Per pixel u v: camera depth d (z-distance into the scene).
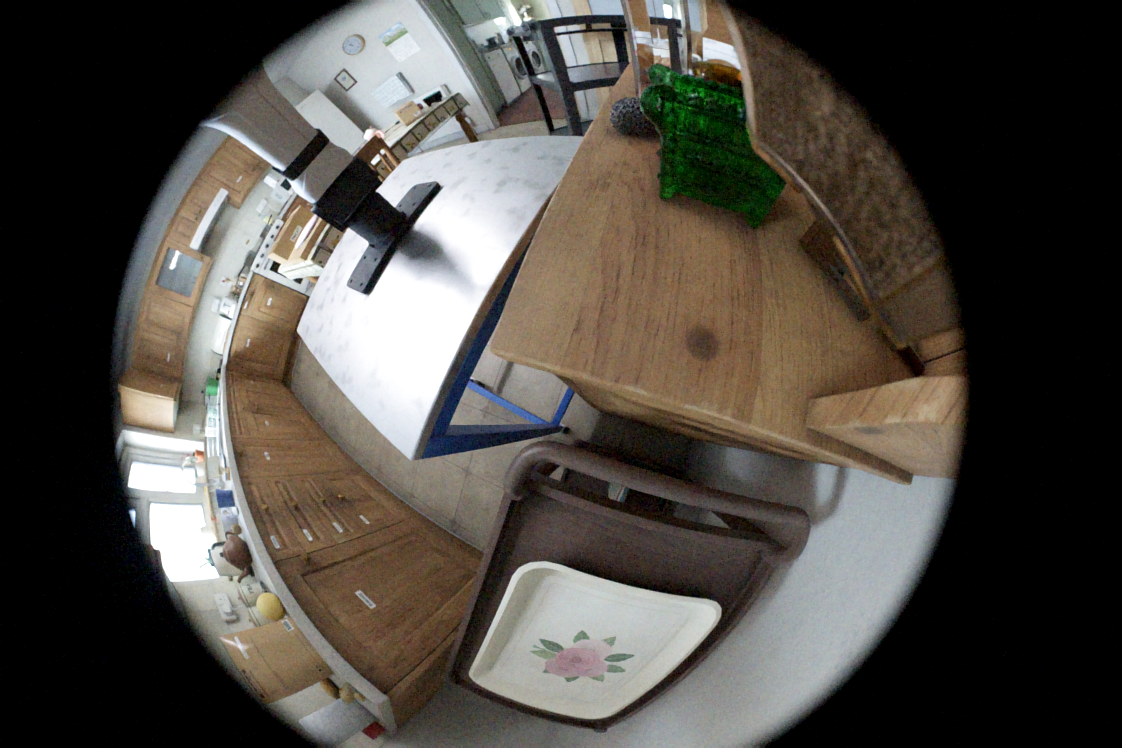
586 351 0.129
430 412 0.209
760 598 0.186
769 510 0.155
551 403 1.030
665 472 0.755
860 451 0.064
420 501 1.134
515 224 0.217
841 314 0.081
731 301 0.110
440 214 0.255
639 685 0.167
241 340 1.119
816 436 0.082
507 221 0.220
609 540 0.257
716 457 0.624
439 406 0.217
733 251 0.112
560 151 0.224
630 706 0.157
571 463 0.220
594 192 0.144
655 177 0.134
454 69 0.807
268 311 1.347
